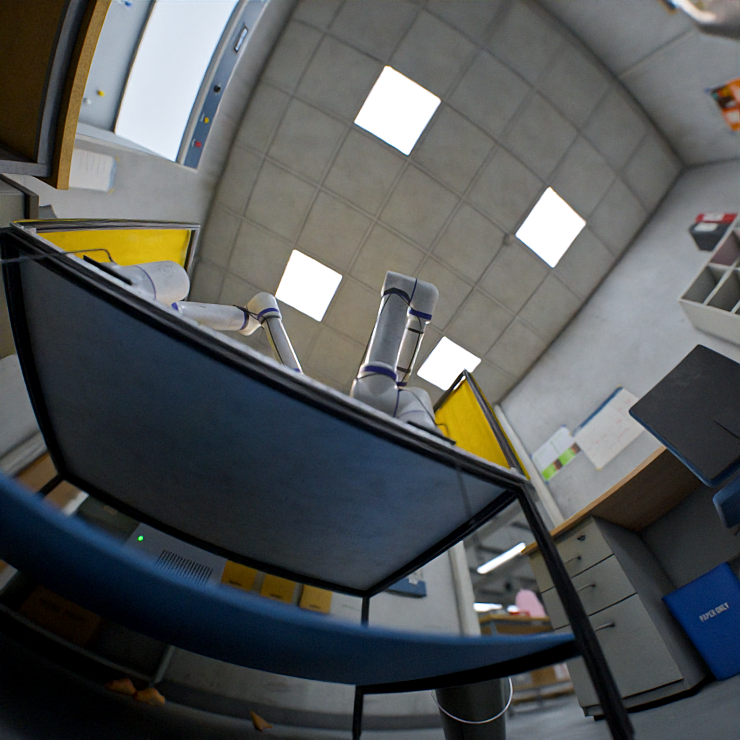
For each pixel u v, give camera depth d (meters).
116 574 0.269
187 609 0.313
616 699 0.291
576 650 0.402
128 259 0.928
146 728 0.296
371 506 0.889
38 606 0.584
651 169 1.832
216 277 2.410
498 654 0.441
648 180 1.883
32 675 0.260
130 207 1.322
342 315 2.613
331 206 2.132
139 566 0.233
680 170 1.786
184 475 0.846
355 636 0.316
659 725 0.276
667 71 1.143
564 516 1.701
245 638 0.390
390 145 1.886
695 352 0.768
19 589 0.587
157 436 0.754
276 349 1.187
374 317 2.622
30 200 0.525
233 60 0.852
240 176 1.981
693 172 1.662
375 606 1.751
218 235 2.218
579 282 2.404
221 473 0.827
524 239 2.221
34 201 0.539
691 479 0.937
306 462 0.783
